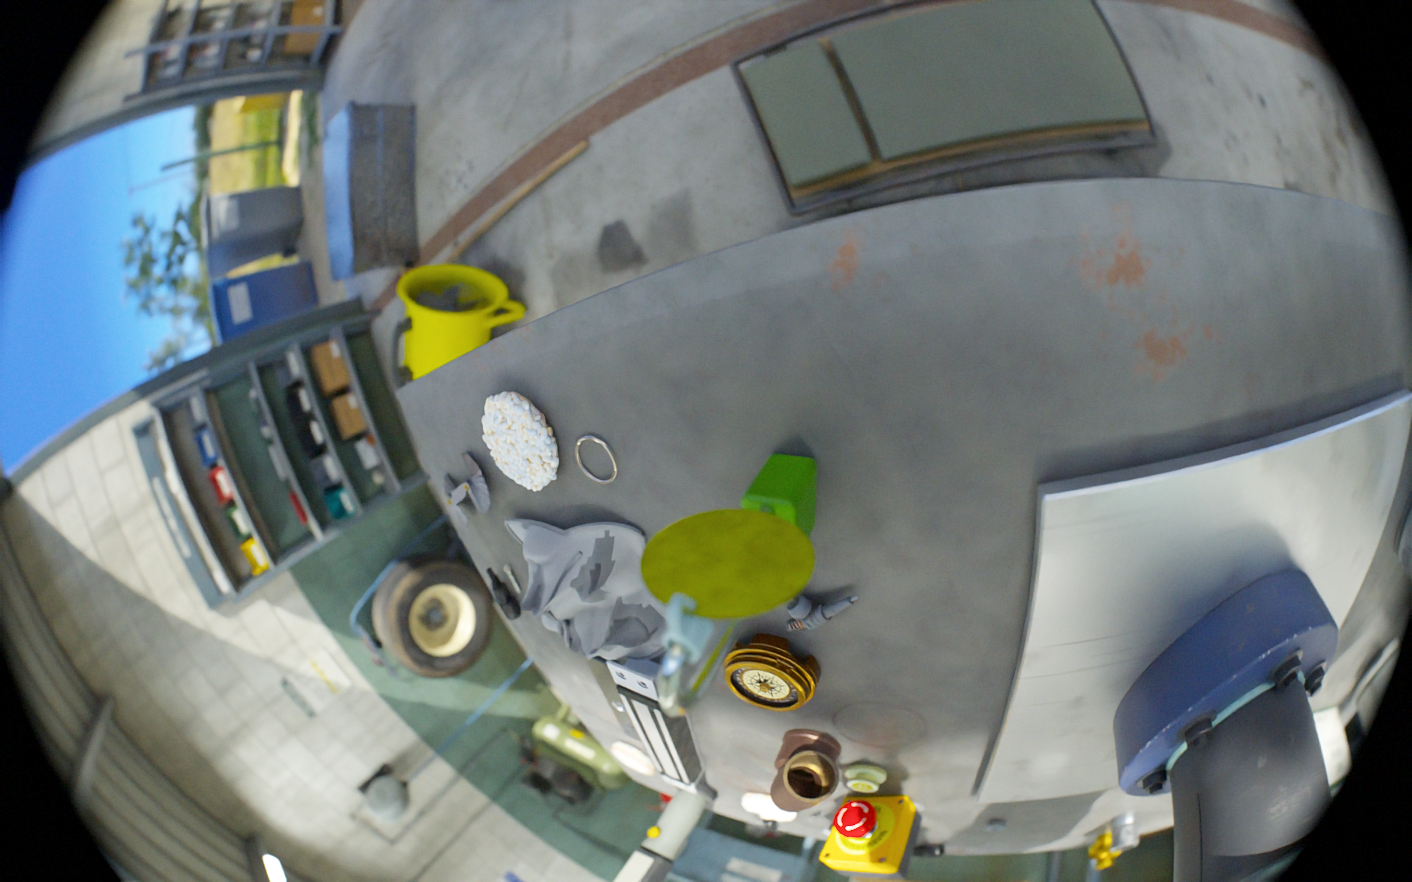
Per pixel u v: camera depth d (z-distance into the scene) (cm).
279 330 156.5
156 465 85.0
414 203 146.0
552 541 28.4
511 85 103.1
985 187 66.1
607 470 24.8
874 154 68.6
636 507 24.9
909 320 14.2
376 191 127.1
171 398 86.3
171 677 64.5
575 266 121.4
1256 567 6.8
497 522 34.7
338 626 171.0
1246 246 5.2
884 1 54.7
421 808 171.8
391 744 174.8
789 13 65.1
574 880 156.3
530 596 29.0
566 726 243.5
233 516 114.2
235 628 112.8
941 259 12.8
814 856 153.3
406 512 226.3
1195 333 8.1
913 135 61.7
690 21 74.7
